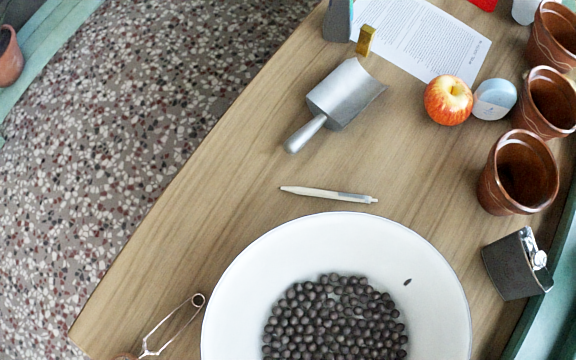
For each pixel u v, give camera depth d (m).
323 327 0.548
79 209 1.431
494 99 0.594
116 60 1.627
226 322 0.495
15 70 1.423
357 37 0.703
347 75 0.662
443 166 0.632
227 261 0.587
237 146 0.639
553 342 0.485
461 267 0.583
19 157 1.495
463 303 0.476
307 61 0.686
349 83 0.667
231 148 0.638
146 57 1.627
